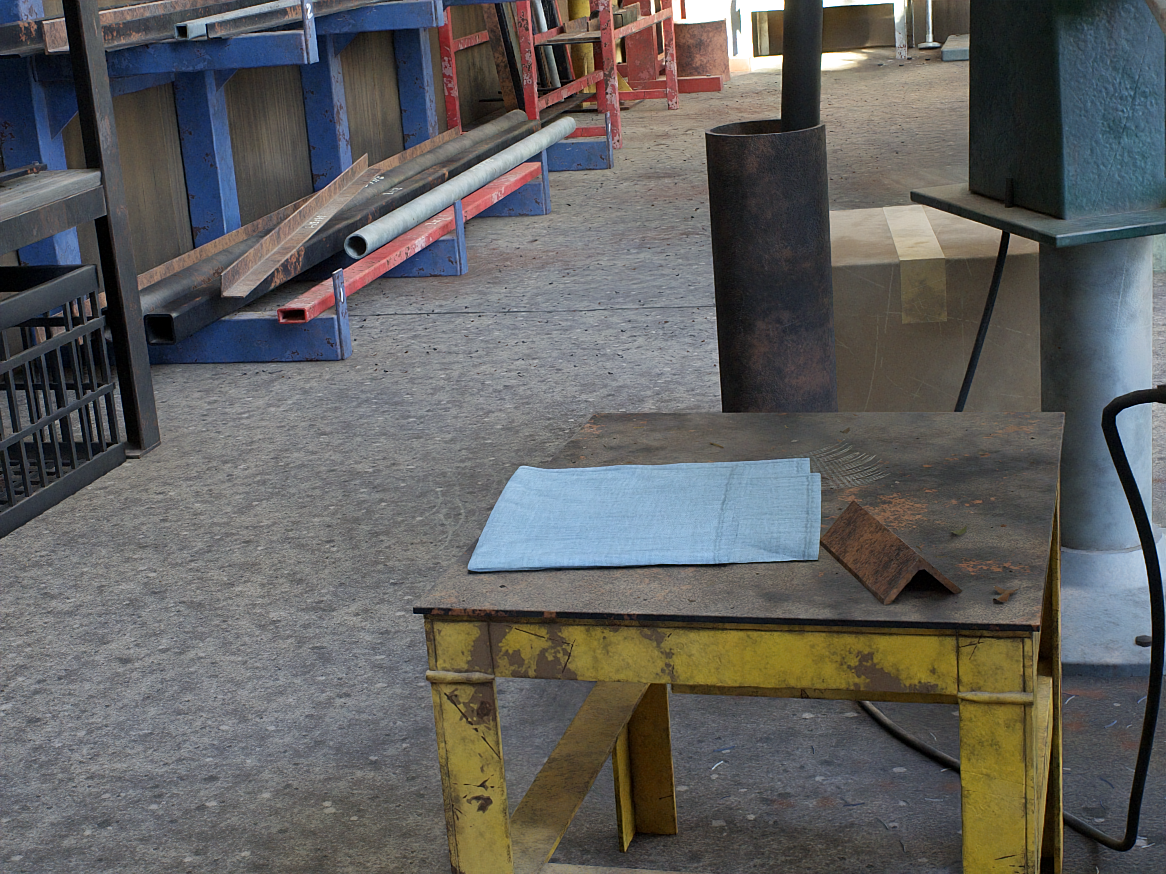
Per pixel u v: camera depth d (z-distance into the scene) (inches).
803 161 70.10
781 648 39.55
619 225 163.38
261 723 68.91
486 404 109.54
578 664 40.93
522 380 114.25
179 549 88.71
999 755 38.92
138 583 84.59
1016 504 44.74
